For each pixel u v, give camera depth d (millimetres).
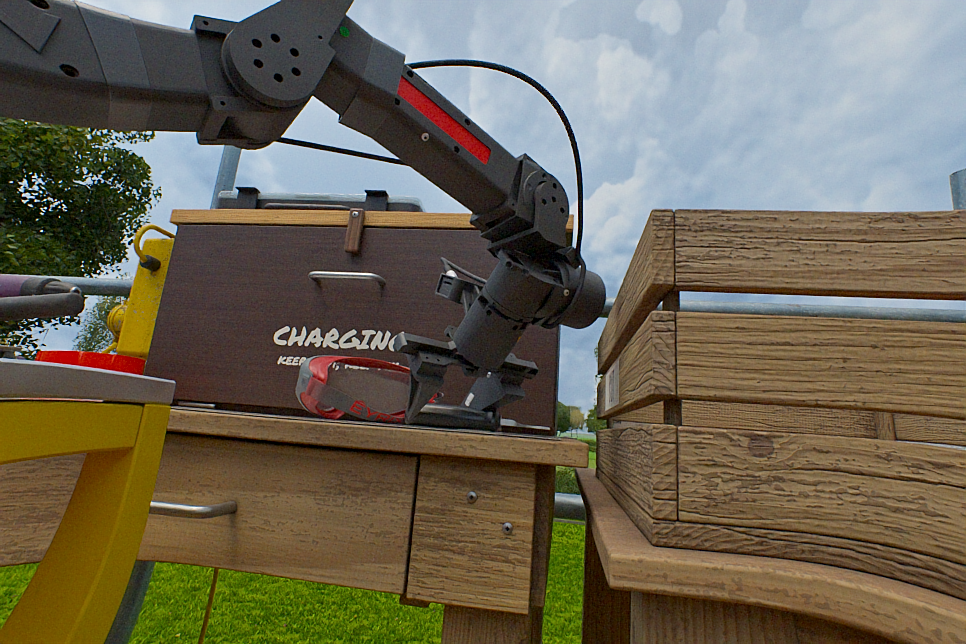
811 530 272
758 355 297
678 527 281
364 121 409
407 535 409
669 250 320
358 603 9535
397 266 754
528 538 397
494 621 405
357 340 734
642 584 254
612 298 1155
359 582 405
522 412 677
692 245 319
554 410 689
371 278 723
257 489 435
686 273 315
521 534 398
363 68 381
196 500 440
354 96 390
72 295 686
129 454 307
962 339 285
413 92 408
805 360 293
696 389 298
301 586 10098
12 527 456
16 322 25236
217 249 804
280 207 831
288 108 337
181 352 768
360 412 537
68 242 25519
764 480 281
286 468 436
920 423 640
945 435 608
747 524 277
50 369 241
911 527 267
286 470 435
